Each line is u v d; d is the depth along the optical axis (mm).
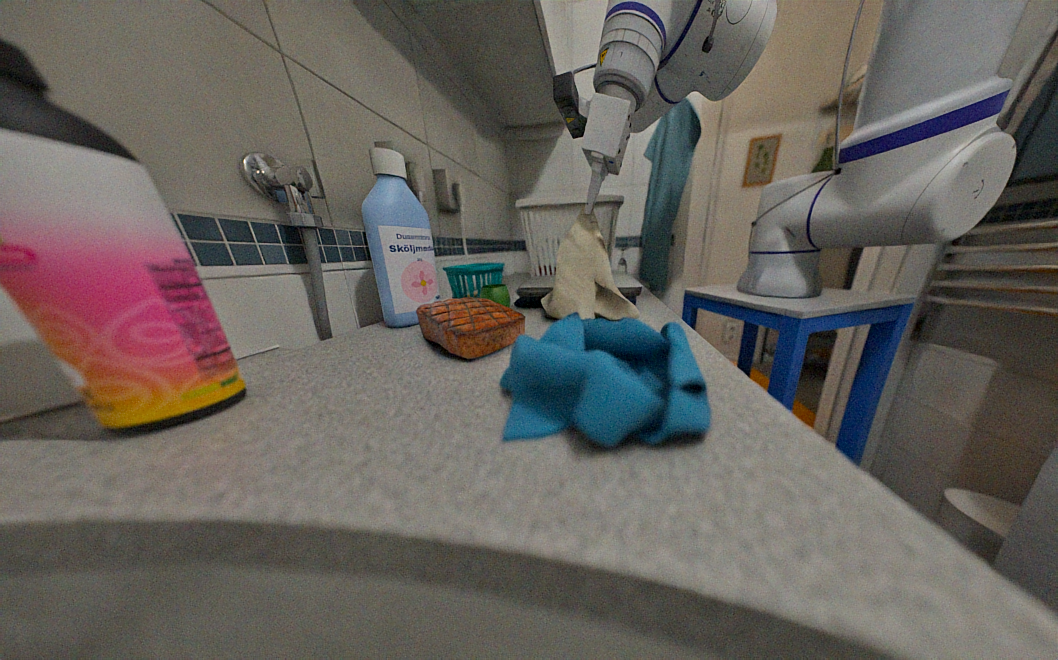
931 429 1115
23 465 196
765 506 132
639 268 1259
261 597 154
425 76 671
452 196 718
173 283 209
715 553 113
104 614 172
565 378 176
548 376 185
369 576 139
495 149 1108
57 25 265
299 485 155
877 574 111
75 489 172
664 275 1161
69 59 267
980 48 484
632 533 120
